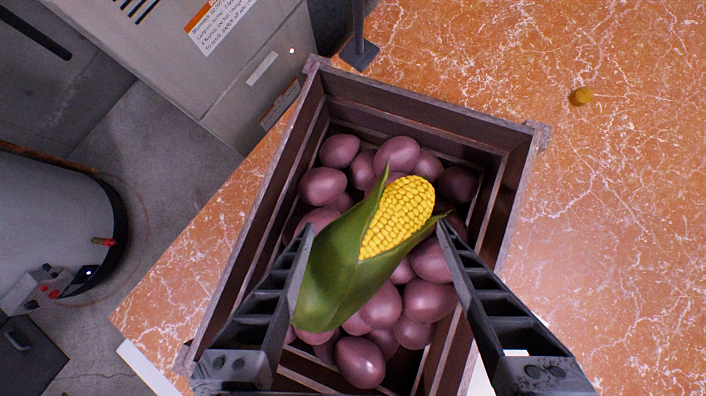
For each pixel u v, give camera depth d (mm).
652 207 492
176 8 619
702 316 458
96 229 1143
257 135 1186
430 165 453
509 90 545
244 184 547
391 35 582
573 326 468
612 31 552
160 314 515
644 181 500
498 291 132
